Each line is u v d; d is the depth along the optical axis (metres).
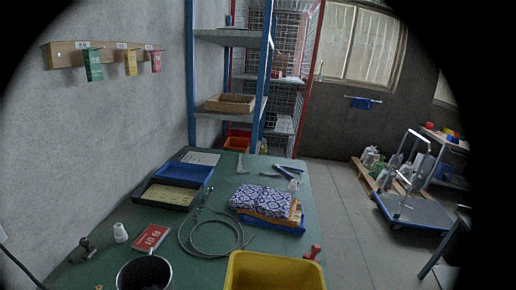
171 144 1.091
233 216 0.723
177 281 0.504
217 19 1.436
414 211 1.896
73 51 0.433
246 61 2.731
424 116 2.598
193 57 1.072
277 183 0.931
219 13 1.452
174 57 0.953
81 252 0.553
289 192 0.869
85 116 0.537
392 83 2.585
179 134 1.168
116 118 0.660
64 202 0.515
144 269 0.446
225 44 1.545
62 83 0.445
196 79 1.272
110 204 0.702
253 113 1.270
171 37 0.887
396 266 1.538
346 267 1.533
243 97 1.489
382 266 1.541
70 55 0.429
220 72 1.769
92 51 0.453
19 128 0.367
